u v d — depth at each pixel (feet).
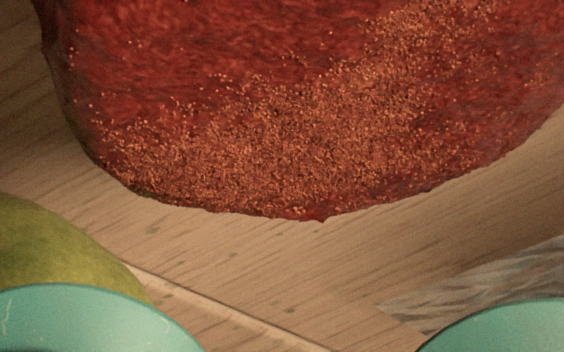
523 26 0.658
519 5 0.647
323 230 1.250
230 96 0.671
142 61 0.643
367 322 1.440
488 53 0.675
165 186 0.738
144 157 0.709
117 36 0.633
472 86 0.696
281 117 0.692
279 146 0.715
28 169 1.086
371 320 1.437
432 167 0.762
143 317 0.454
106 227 1.184
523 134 0.759
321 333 1.445
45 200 1.130
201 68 0.650
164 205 1.167
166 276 1.279
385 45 0.652
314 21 0.631
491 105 0.716
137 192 0.758
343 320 1.426
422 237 1.293
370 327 1.452
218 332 1.403
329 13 0.626
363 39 0.646
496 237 1.317
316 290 1.355
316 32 0.637
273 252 1.272
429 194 1.223
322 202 0.781
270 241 1.252
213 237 1.229
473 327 0.455
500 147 0.762
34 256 0.992
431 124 0.722
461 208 1.256
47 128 1.041
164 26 0.625
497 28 0.657
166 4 0.619
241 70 0.655
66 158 1.081
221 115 0.685
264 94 0.671
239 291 1.330
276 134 0.704
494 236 1.315
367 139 0.724
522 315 0.452
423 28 0.646
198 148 0.704
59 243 1.016
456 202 1.244
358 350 1.500
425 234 1.289
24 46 0.951
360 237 1.273
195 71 0.651
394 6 0.629
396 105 0.700
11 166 1.078
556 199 1.270
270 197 0.769
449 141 0.737
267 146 0.713
